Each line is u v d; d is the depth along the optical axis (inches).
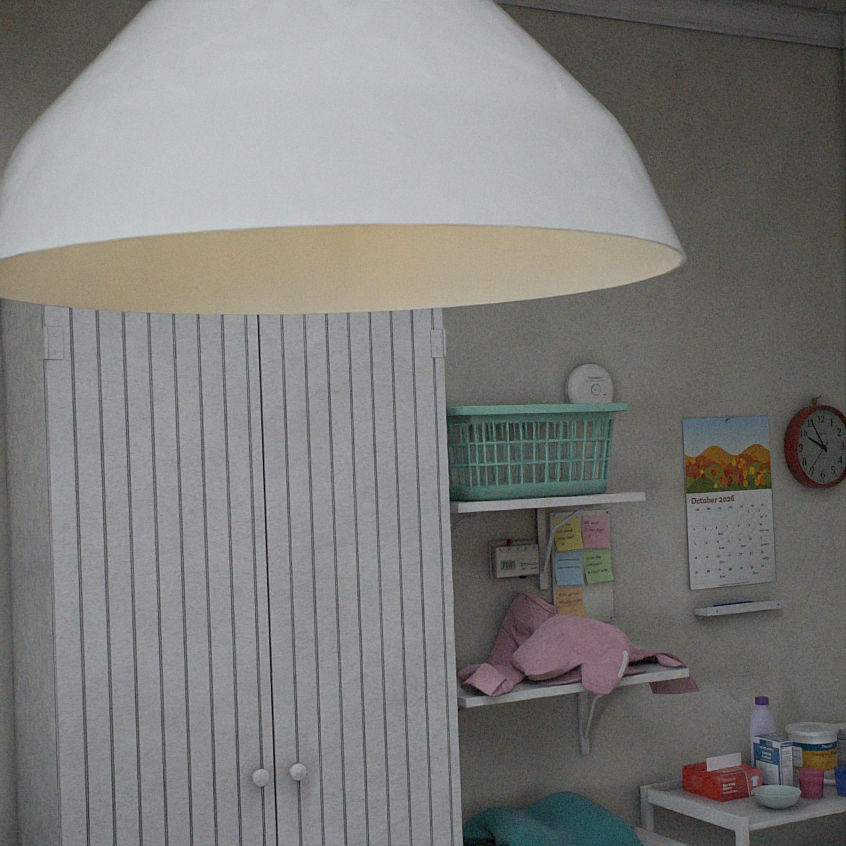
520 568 130.67
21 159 23.81
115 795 99.67
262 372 105.85
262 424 106.02
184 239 32.01
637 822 137.46
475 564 129.66
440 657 112.37
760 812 128.13
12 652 109.58
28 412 102.96
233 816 103.75
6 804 109.16
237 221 20.69
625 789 136.90
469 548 129.41
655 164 140.90
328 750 107.51
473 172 21.49
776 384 147.60
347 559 108.74
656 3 139.82
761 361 146.72
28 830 106.27
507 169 21.77
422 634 111.66
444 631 112.72
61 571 98.30
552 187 22.13
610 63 138.62
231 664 104.01
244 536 104.79
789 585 147.62
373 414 110.27
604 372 135.29
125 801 99.98
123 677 100.16
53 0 112.73
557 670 119.20
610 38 138.70
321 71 21.76
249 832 104.31
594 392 134.48
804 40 150.32
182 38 23.05
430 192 21.07
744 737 144.13
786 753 133.98
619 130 24.84
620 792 136.61
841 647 150.80
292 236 33.02
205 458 103.52
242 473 104.86
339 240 33.19
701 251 143.37
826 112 152.04
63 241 21.71
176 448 102.50
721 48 145.36
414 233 32.95
